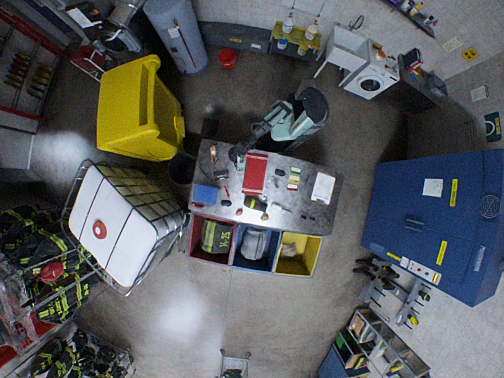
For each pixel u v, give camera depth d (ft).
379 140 8.893
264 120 3.988
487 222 2.477
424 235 4.767
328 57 6.517
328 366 8.032
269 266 6.216
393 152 8.999
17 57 3.385
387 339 5.882
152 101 3.976
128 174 5.548
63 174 7.333
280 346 8.704
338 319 8.970
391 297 7.611
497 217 2.193
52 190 7.230
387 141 8.948
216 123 8.162
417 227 5.200
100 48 4.477
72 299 4.431
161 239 4.753
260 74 8.271
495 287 2.358
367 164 8.840
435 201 4.566
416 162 5.774
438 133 6.566
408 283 6.826
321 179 5.563
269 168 5.438
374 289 8.400
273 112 4.144
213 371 8.392
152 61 3.895
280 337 8.681
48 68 5.702
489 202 2.523
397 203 6.615
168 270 8.091
